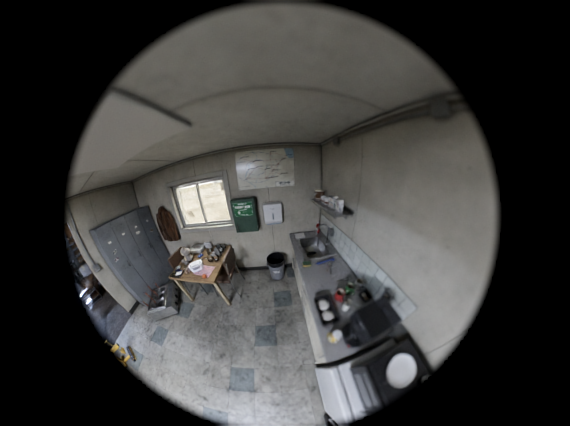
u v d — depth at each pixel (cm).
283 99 48.4
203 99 34.3
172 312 109.8
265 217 179.6
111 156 27.3
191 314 123.1
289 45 14.0
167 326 88.5
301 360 77.3
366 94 33.6
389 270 62.3
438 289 23.1
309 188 183.0
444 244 25.2
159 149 70.2
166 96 21.4
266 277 215.8
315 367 66.7
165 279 168.2
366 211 89.5
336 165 129.0
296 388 44.9
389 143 52.5
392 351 22.8
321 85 34.6
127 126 19.3
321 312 74.5
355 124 74.3
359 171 91.2
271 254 216.7
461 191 15.8
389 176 60.0
